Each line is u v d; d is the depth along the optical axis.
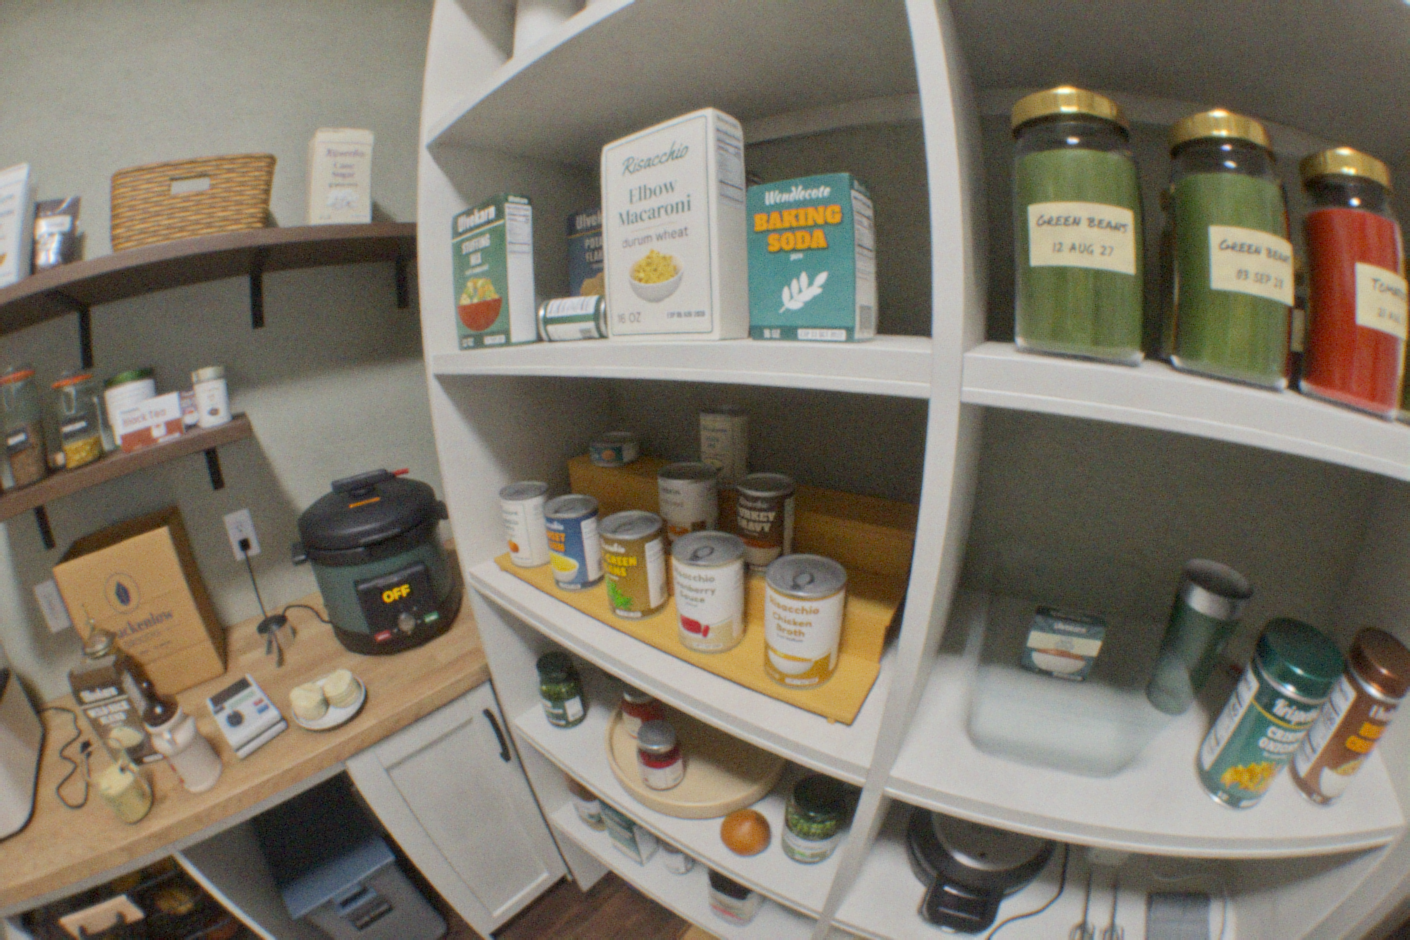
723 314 0.376
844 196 0.292
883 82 0.453
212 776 0.369
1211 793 0.193
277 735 0.510
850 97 0.507
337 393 0.979
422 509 0.816
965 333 0.253
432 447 1.229
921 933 0.381
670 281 0.392
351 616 0.727
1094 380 0.205
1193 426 0.171
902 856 0.508
